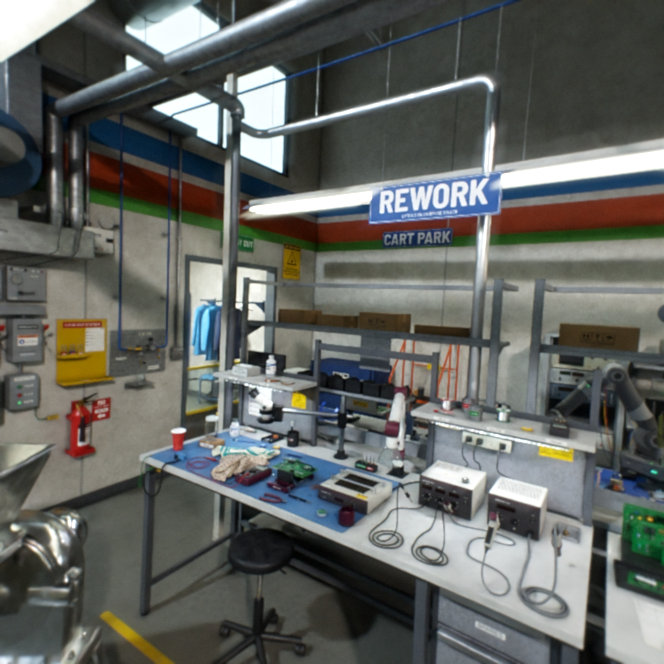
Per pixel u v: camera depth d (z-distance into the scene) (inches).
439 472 76.63
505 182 124.39
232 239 112.37
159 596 100.85
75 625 61.77
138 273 150.67
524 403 180.00
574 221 168.72
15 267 119.00
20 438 124.72
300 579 108.47
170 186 155.21
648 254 156.49
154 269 155.70
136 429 154.33
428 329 93.99
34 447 54.71
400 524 68.32
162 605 98.06
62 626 58.49
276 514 71.28
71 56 129.41
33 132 113.15
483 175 80.30
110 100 112.54
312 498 75.52
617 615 51.19
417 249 204.74
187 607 97.66
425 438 101.45
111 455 147.39
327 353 235.18
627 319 160.15
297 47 81.14
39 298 124.21
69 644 60.55
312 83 225.33
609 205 162.50
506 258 182.67
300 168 221.68
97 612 95.62
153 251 154.90
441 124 197.25
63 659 59.20
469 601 55.22
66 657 59.63
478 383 86.41
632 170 110.76
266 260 204.82
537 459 75.75
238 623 93.52
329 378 105.19
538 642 52.18
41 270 124.15
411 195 88.28
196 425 185.30
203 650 86.42
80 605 62.75
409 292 207.46
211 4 169.58
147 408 157.33
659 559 62.43
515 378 181.69
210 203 174.68
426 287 106.76
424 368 204.02
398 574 112.33
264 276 259.95
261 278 261.31
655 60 155.03
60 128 121.61
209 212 174.55
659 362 69.60
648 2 156.12
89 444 135.88
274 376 105.29
